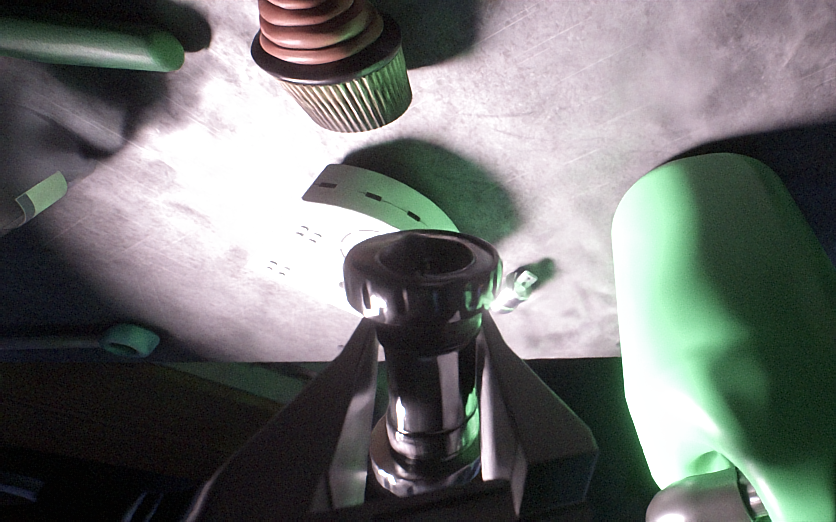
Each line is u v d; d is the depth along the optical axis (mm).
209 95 230
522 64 233
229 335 400
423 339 122
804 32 232
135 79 220
